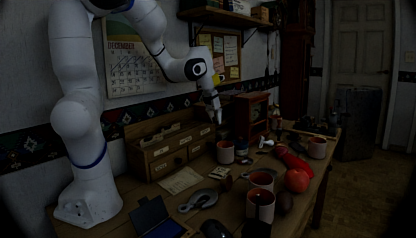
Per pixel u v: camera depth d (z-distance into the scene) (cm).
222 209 60.5
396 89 216.1
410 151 211.3
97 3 46.9
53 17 44.7
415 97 202.7
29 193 56.4
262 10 126.9
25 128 55.2
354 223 129.8
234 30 133.3
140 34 65.3
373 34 232.0
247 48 148.5
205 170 82.8
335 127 105.3
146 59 84.9
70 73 48.4
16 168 53.4
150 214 53.2
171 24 93.7
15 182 53.1
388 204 140.4
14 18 49.5
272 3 149.0
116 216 57.7
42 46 56.7
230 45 129.7
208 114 93.8
